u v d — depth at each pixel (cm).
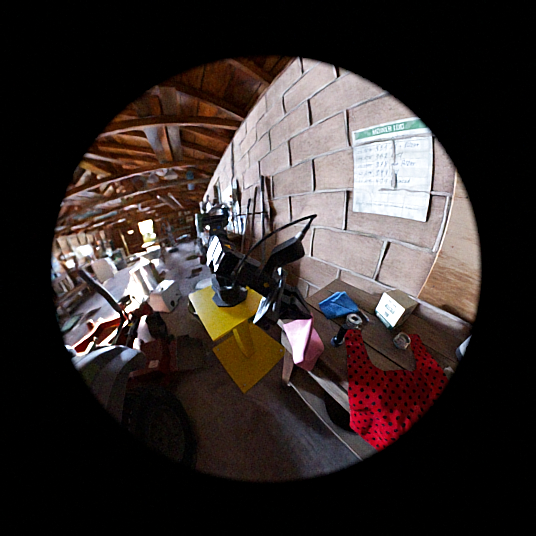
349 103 21.2
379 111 15.9
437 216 17.7
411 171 19.4
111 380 17.2
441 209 15.9
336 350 24.6
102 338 55.1
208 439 34.1
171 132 76.6
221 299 63.5
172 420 33.0
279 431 41.4
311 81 23.4
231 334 119.1
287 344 35.3
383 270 40.4
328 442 30.4
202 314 54.4
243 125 83.7
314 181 55.5
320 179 52.1
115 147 87.8
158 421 28.1
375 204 35.3
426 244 23.3
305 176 58.8
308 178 57.8
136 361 34.9
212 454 26.1
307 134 44.5
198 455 23.8
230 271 22.9
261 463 24.0
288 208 80.1
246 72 31.9
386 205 31.8
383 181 29.1
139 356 38.7
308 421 45.0
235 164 125.0
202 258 308.5
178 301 170.9
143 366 38.2
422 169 16.1
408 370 13.7
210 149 162.8
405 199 25.1
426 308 25.4
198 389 65.2
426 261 24.3
